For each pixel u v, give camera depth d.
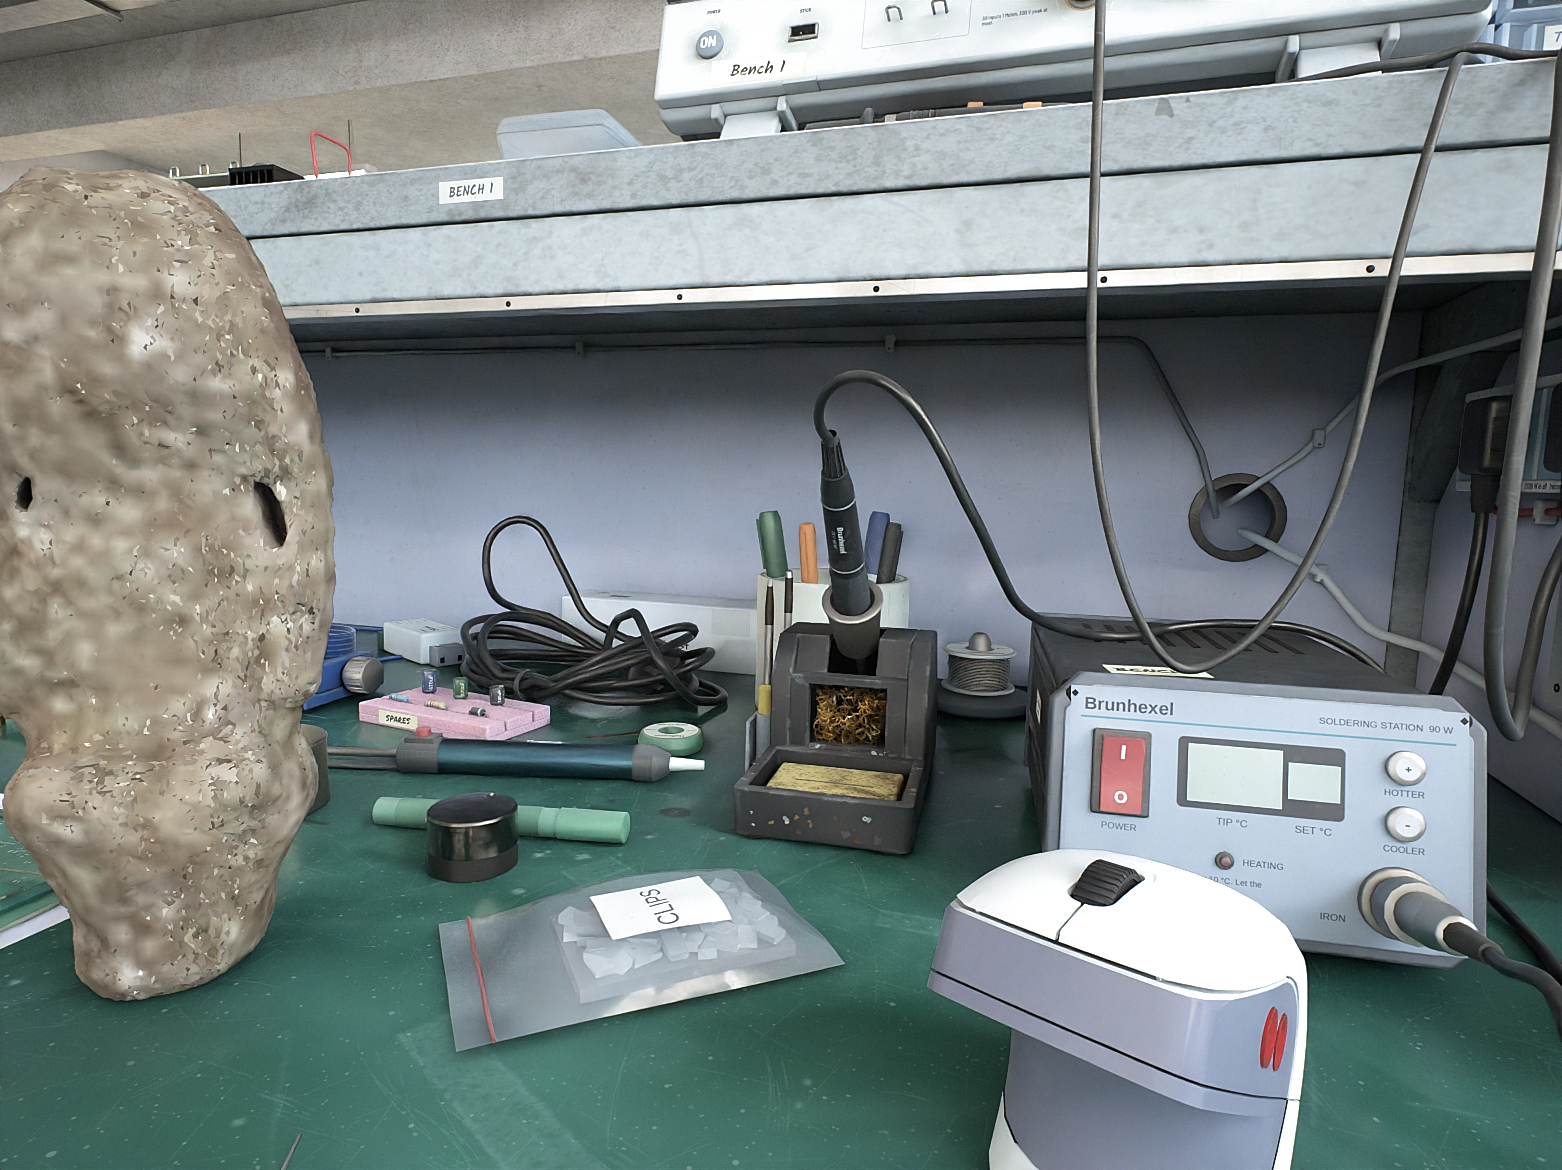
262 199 0.509
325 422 0.951
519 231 0.462
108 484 0.260
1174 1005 0.155
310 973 0.302
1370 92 0.342
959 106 0.447
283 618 0.286
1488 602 0.333
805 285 0.420
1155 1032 0.155
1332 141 0.347
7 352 0.242
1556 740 0.476
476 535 0.908
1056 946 0.167
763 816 0.418
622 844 0.413
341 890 0.362
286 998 0.288
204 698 0.277
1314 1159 0.230
